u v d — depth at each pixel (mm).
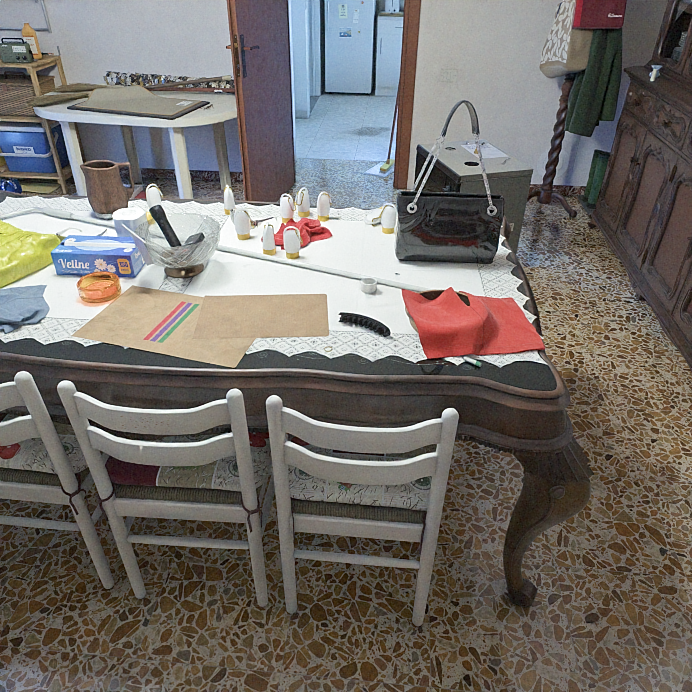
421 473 1279
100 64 4208
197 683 1531
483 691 1523
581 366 2682
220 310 1531
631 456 2220
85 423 1308
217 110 3586
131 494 1475
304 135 5707
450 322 1435
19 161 4330
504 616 1691
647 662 1589
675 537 1921
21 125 4205
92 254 1640
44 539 1888
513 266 1754
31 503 2006
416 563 1510
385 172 4784
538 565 1830
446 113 4195
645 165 3142
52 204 2115
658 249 2931
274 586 1761
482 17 3831
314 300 1580
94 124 4463
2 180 3852
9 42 3894
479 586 1769
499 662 1584
